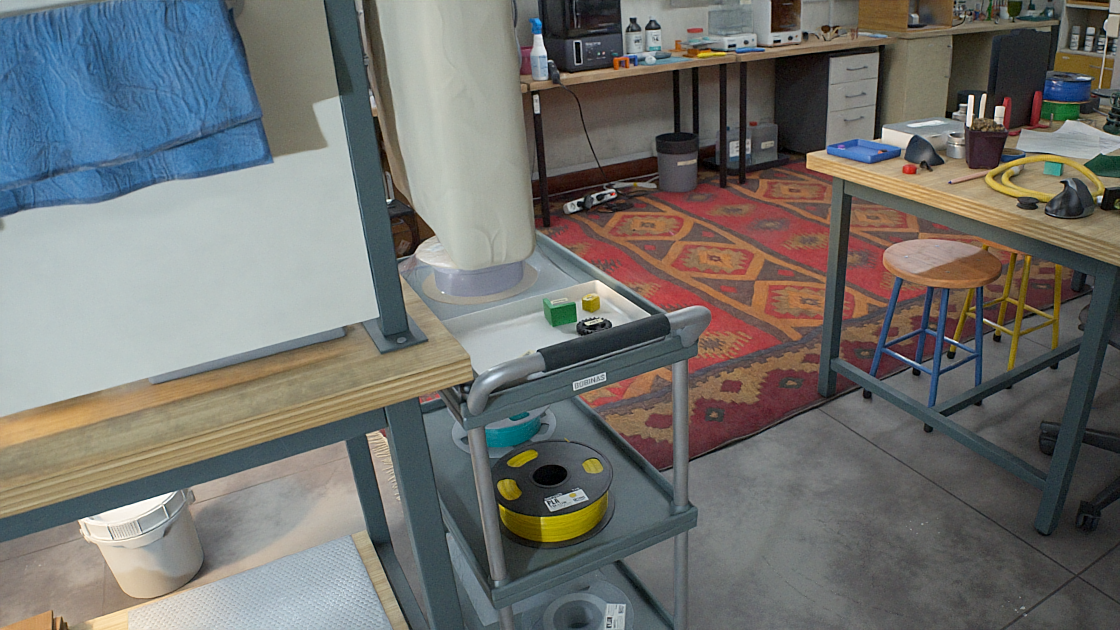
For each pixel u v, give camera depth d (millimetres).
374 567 1488
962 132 2015
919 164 1893
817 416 2246
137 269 704
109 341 714
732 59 4047
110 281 696
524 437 1423
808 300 2951
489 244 691
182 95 608
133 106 591
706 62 3980
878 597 1600
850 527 1807
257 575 1480
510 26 633
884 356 2524
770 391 2378
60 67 555
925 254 2112
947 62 4732
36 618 1310
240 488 2110
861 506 1872
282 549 1871
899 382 2378
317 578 1466
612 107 4481
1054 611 1504
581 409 1519
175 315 736
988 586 1591
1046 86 2238
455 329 1141
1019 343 2538
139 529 1631
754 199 4140
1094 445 1868
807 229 3659
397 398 788
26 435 712
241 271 752
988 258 2058
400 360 808
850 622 1546
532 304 1187
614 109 4492
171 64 595
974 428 2122
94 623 1367
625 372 1032
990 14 5107
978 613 1527
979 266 2012
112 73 575
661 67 3870
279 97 710
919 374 2405
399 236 3369
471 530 1216
